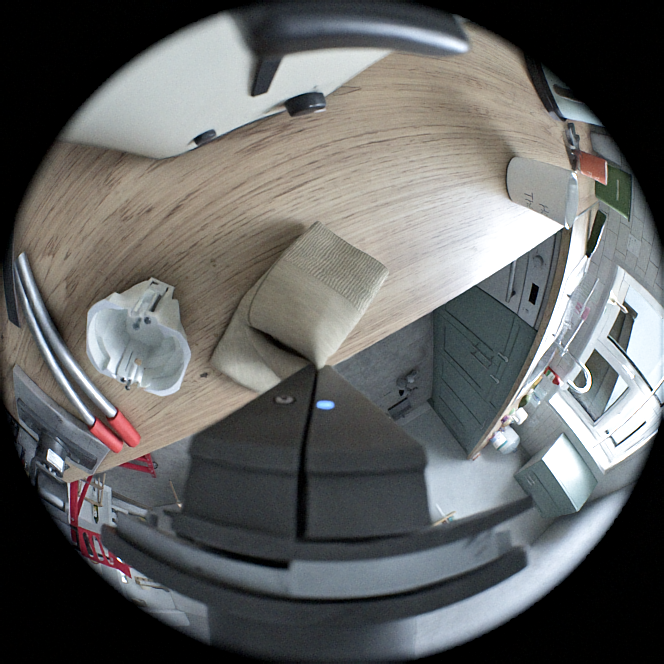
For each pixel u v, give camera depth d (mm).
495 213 235
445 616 583
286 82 57
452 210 212
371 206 184
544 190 157
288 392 82
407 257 228
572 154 192
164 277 152
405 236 213
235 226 155
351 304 147
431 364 2167
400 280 242
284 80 54
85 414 146
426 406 2605
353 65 52
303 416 61
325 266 156
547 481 1035
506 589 493
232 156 123
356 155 152
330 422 58
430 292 269
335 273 155
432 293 272
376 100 123
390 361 1871
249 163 131
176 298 166
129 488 1739
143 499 2000
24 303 59
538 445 1494
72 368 124
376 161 160
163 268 147
